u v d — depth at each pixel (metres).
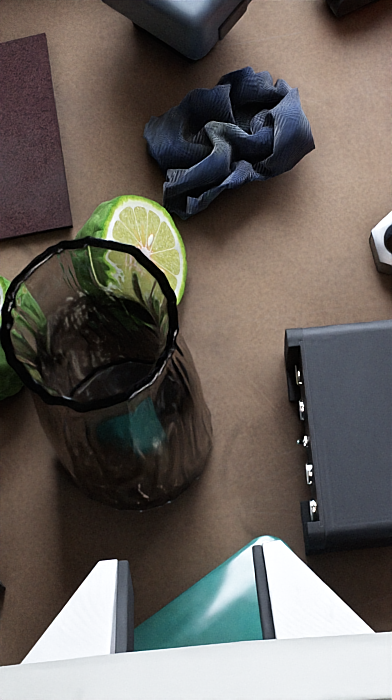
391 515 0.653
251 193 0.747
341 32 0.769
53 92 0.758
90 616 0.229
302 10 0.774
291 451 0.712
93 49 0.772
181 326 0.730
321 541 0.655
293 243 0.739
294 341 0.676
